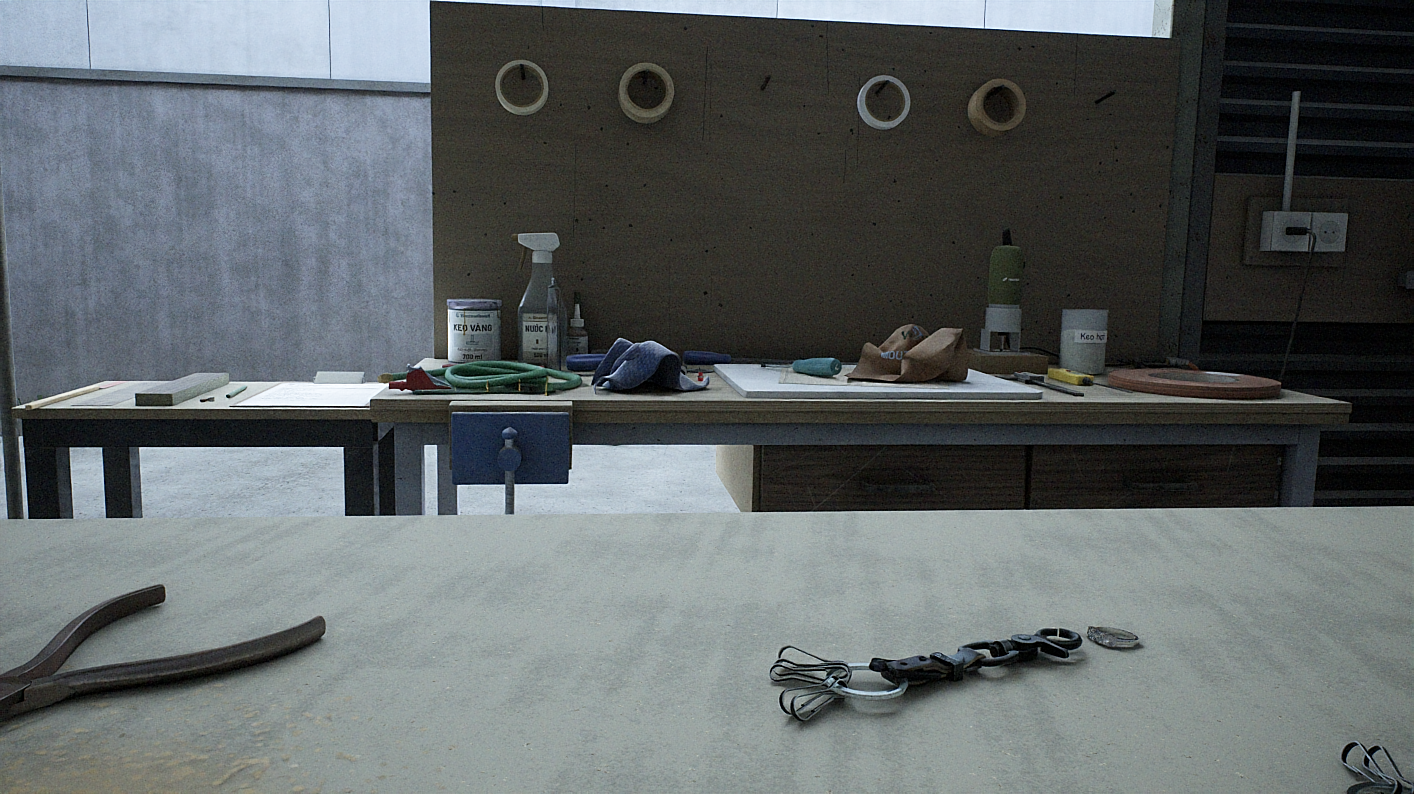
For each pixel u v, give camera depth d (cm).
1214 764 38.9
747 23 215.2
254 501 445.9
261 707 41.9
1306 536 71.8
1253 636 52.3
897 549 66.4
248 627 50.5
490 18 208.9
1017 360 211.8
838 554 65.0
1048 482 180.1
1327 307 242.7
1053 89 224.9
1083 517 75.7
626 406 163.9
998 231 227.6
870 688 45.0
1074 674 47.0
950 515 75.4
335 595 55.4
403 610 53.3
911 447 176.2
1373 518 77.3
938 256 226.7
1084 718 42.6
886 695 42.9
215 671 44.8
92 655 46.7
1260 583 61.0
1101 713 43.1
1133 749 40.0
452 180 212.1
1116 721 42.4
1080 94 225.8
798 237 222.4
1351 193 239.7
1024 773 37.9
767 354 224.9
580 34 211.4
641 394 170.3
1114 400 175.8
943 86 221.9
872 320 226.7
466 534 67.6
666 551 64.8
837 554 65.0
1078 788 36.9
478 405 156.9
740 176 219.1
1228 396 180.5
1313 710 43.8
